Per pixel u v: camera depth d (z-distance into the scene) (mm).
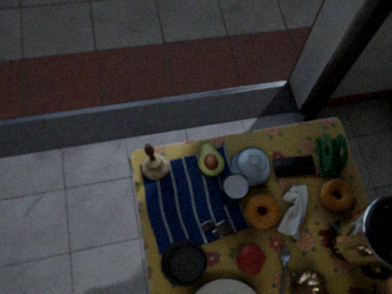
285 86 2040
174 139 1844
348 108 2039
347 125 1999
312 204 1023
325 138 1035
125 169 1758
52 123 1795
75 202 1674
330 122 1125
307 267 959
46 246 1592
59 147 1756
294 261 960
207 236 954
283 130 1095
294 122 1965
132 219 1679
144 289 1580
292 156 1068
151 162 942
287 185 1034
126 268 1601
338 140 1049
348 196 1006
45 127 1783
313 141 1094
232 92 1984
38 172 1701
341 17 1373
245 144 1063
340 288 950
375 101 2079
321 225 1004
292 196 999
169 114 1890
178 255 924
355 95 1969
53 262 1573
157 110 1890
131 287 1577
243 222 979
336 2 1388
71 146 1766
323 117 1999
